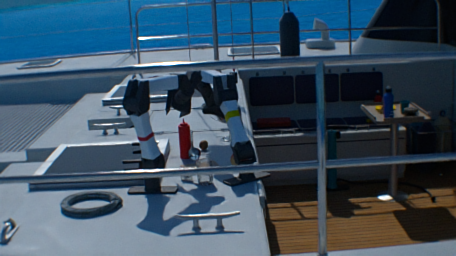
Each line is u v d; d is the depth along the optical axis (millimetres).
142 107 2367
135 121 2409
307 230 4409
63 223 2221
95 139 3413
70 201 2403
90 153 3153
